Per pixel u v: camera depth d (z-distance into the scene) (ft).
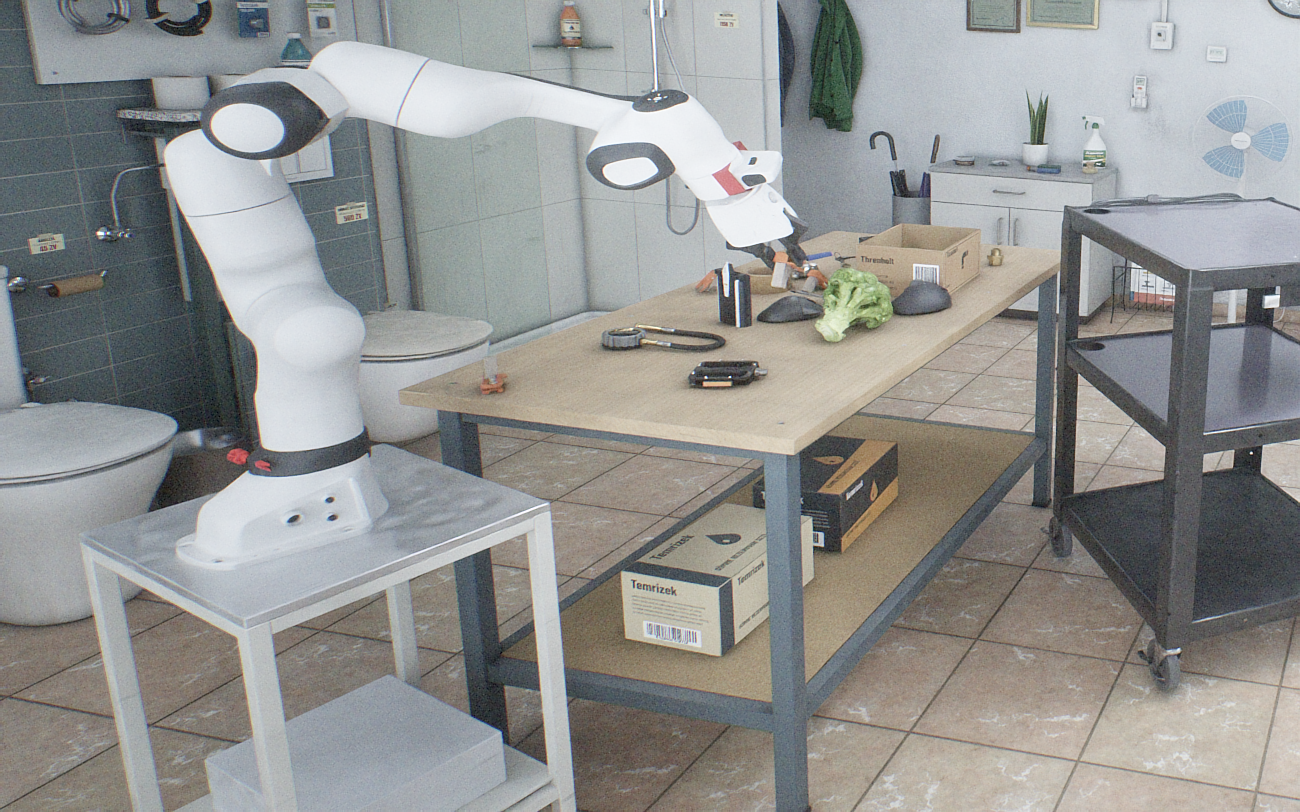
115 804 6.231
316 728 5.548
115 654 5.030
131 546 4.818
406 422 10.282
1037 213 15.775
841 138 17.556
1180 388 6.992
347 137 10.908
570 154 14.665
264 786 4.528
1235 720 7.403
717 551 6.983
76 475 7.554
